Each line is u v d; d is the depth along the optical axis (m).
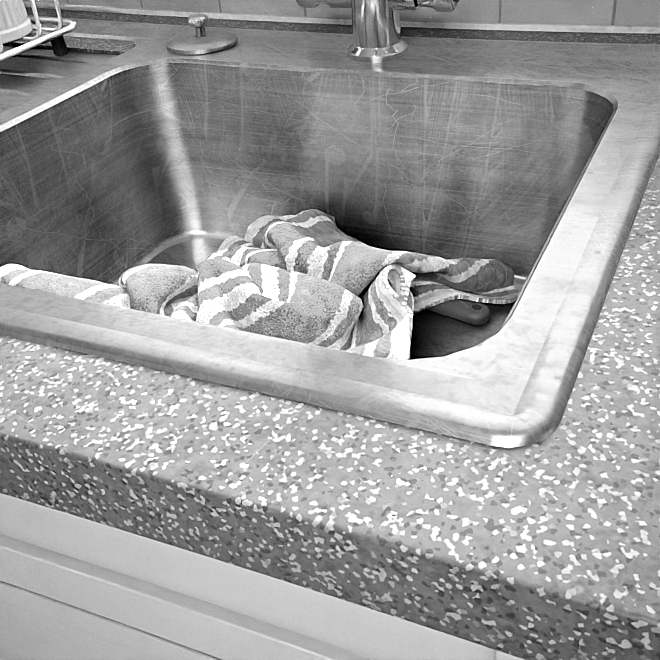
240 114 0.782
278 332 0.598
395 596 0.306
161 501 0.334
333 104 0.738
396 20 0.724
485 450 0.325
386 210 0.768
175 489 0.326
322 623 0.425
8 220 0.678
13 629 0.564
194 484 0.322
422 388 0.356
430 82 0.693
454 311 0.694
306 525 0.304
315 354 0.382
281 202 0.812
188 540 0.342
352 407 0.350
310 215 0.749
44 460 0.353
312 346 0.388
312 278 0.616
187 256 0.832
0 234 0.672
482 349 0.376
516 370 0.361
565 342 0.372
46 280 0.605
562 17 0.761
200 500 0.323
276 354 0.384
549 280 0.419
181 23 0.893
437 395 0.351
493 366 0.365
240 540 0.327
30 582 0.516
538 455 0.321
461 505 0.303
